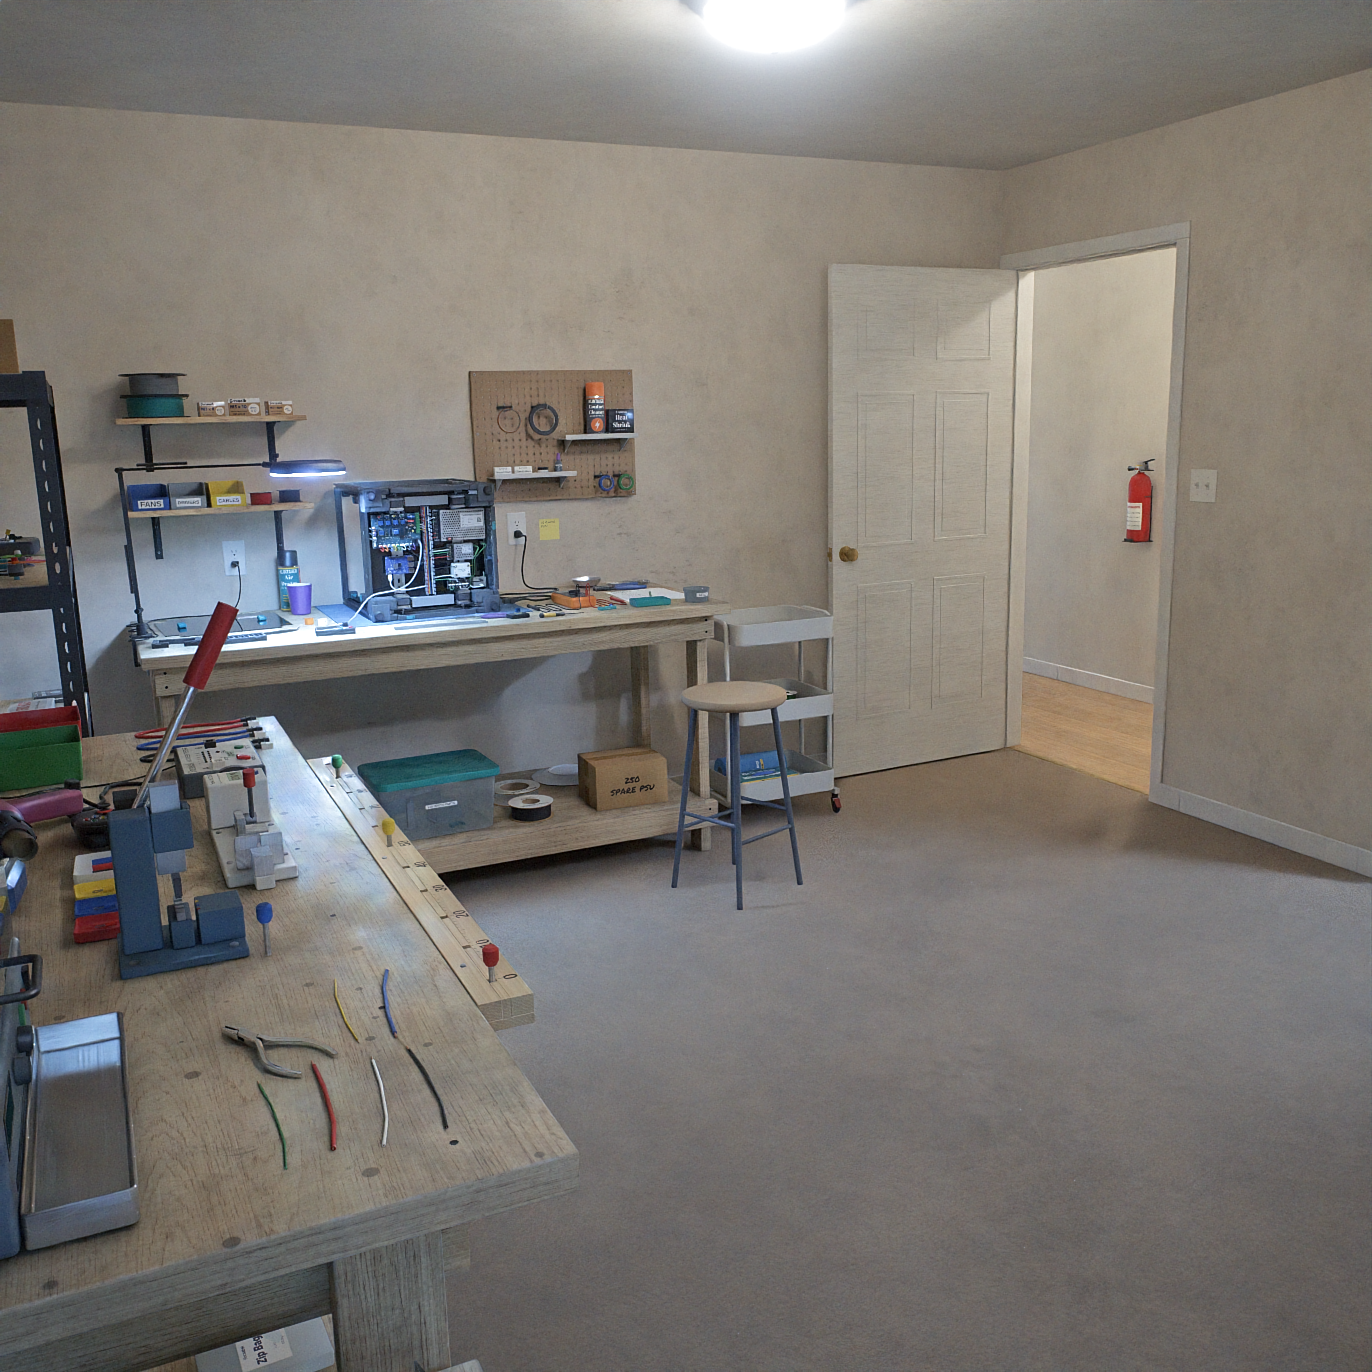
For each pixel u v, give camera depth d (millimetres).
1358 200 3852
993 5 3093
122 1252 934
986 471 5355
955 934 3695
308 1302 1056
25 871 1668
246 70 3494
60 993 1367
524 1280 2258
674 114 4131
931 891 4028
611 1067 2989
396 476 4432
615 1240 2361
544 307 4550
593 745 4925
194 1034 1267
